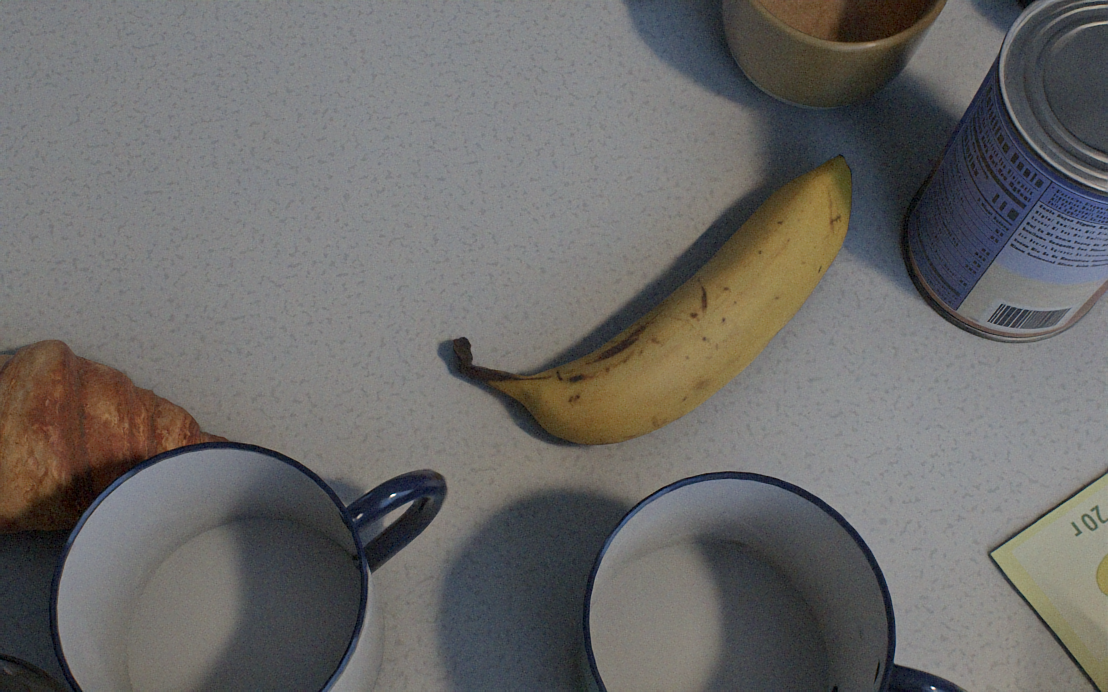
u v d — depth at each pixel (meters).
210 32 0.549
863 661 0.414
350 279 0.511
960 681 0.463
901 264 0.520
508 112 0.539
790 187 0.497
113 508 0.406
